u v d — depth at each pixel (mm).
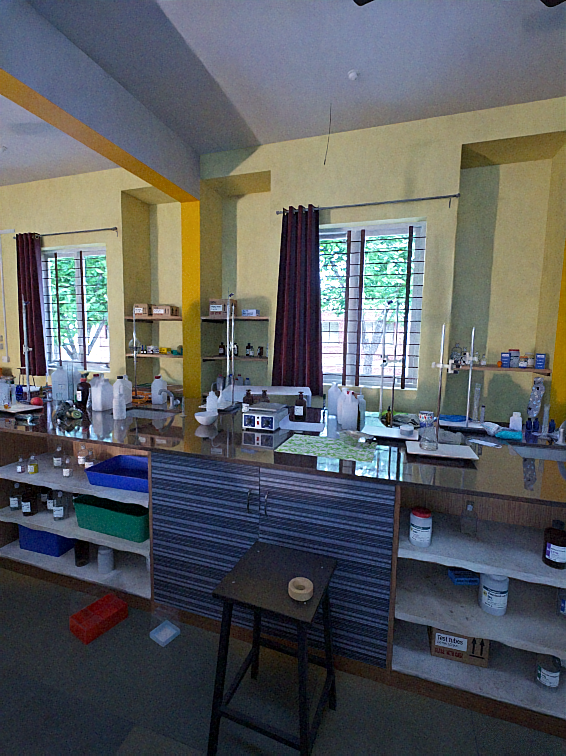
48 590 2119
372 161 3680
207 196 4477
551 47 2622
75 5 2352
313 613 1132
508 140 3341
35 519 2235
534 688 1473
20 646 1738
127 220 4793
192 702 1487
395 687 1566
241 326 4903
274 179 4014
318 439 2028
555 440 2097
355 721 1424
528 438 2130
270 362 4233
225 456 1719
